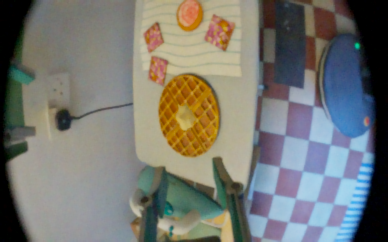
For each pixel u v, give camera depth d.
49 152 0.353
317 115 0.965
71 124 0.411
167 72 0.459
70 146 0.422
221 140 0.422
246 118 0.382
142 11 0.465
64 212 0.395
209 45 0.391
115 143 0.595
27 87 0.268
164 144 0.510
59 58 0.351
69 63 0.386
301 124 1.041
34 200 0.294
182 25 0.398
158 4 0.433
